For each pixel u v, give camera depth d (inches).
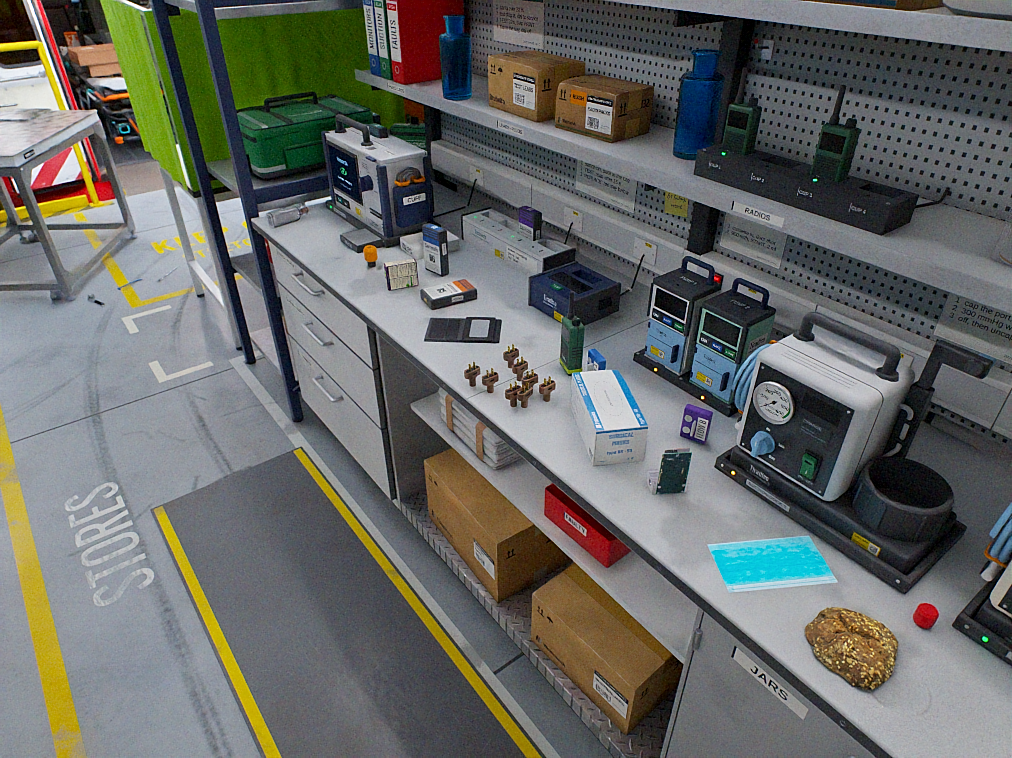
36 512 94.45
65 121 147.70
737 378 46.71
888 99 49.75
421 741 68.29
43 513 94.29
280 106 104.70
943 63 46.22
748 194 50.85
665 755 53.73
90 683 73.59
